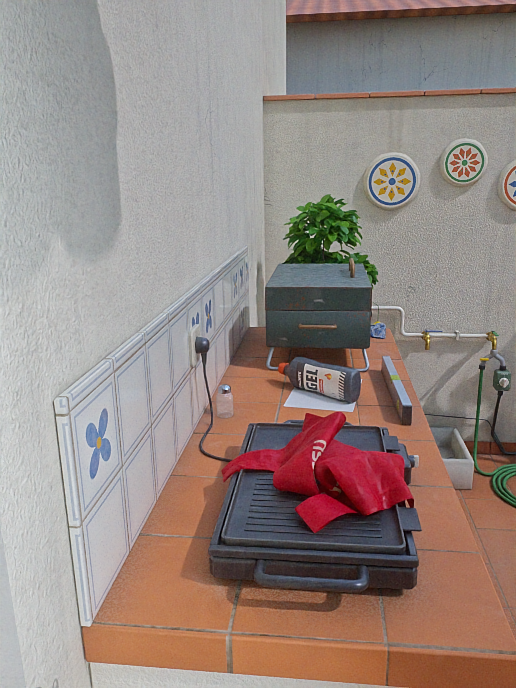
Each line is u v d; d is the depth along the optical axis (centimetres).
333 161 281.9
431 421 312.3
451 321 296.6
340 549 81.0
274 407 149.0
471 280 289.9
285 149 282.9
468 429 311.2
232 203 194.6
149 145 103.7
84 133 76.1
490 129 270.4
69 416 69.2
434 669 72.2
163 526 98.6
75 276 74.0
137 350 93.9
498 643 72.8
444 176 276.6
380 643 73.1
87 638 77.0
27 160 61.8
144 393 97.8
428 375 305.6
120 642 76.5
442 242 286.5
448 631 74.9
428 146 275.3
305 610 78.9
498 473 289.4
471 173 274.0
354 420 140.3
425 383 307.0
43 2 64.7
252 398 155.4
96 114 79.9
